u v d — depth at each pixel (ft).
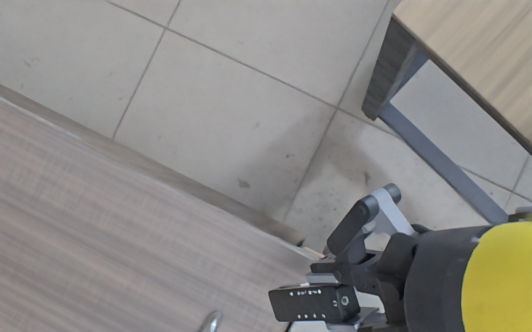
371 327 1.564
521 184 5.389
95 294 2.422
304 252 2.394
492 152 5.417
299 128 5.523
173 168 5.570
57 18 5.698
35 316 2.432
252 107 5.555
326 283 1.648
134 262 2.419
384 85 4.017
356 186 5.472
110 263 2.424
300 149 5.514
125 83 5.631
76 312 2.423
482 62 2.745
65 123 4.252
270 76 5.573
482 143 5.425
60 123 3.990
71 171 2.450
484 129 5.430
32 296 2.436
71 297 2.427
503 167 5.405
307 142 5.514
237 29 5.596
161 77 5.614
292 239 3.737
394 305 1.476
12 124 2.473
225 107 5.569
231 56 5.588
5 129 2.474
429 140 5.006
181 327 2.397
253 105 5.556
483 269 1.170
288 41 5.564
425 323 1.268
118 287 2.418
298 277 2.381
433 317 1.248
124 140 5.607
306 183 5.498
